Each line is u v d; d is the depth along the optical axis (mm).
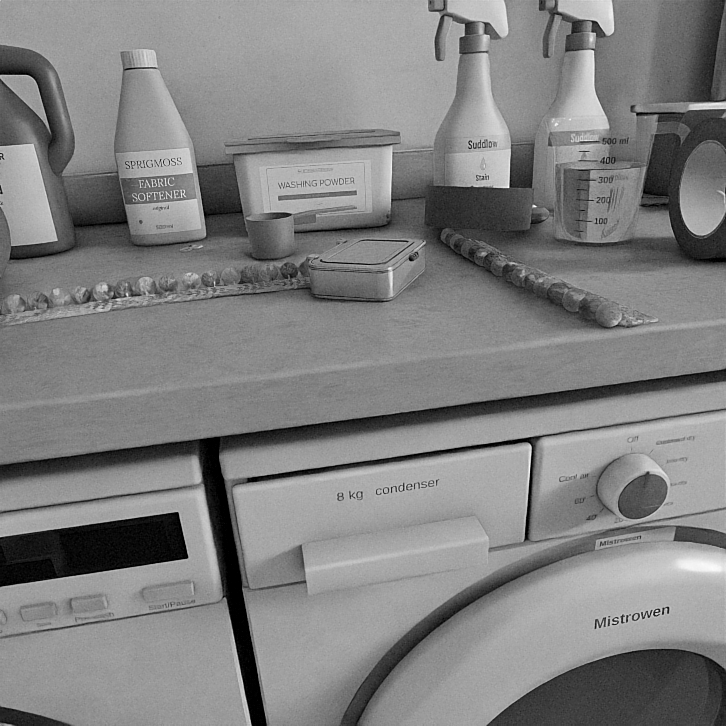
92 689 442
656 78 937
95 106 815
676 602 463
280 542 411
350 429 397
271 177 679
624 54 914
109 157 844
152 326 421
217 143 862
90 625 418
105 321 438
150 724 467
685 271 481
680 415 440
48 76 618
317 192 693
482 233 659
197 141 856
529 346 358
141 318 440
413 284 485
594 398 419
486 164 707
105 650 430
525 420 410
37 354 382
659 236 603
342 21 828
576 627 453
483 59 670
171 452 381
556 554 485
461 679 455
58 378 343
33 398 320
